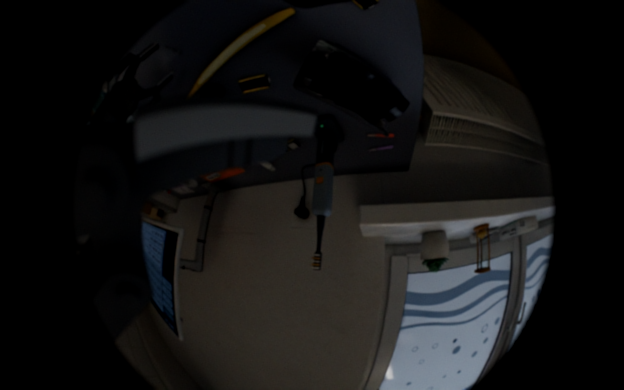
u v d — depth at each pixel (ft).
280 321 1.254
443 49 0.897
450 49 0.789
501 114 0.456
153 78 0.324
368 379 1.051
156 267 0.887
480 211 0.604
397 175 1.357
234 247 1.772
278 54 0.481
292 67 0.562
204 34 0.242
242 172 1.656
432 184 1.189
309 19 0.289
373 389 0.906
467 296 1.066
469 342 0.647
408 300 1.467
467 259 1.225
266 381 0.943
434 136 1.149
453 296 1.189
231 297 1.541
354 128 0.956
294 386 0.852
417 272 1.544
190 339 1.526
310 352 1.031
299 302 1.274
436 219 0.746
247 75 0.585
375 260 1.187
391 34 0.290
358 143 1.095
